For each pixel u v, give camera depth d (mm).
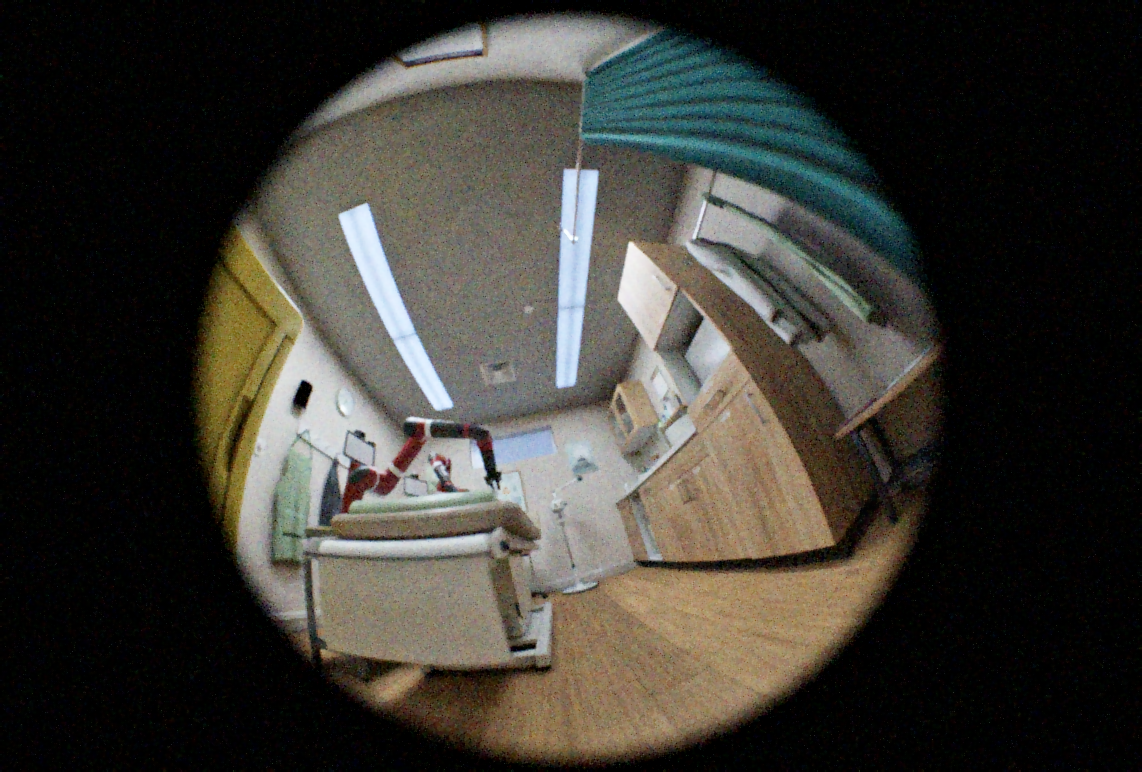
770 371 868
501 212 1442
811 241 736
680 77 252
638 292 1588
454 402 2976
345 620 284
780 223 868
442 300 1864
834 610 249
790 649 237
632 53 310
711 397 1051
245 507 542
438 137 877
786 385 829
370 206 1045
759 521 814
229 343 261
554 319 2387
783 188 248
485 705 332
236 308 276
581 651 691
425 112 712
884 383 531
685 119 330
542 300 2172
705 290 1198
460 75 515
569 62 490
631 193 1512
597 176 1365
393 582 384
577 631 946
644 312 1575
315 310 1395
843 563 394
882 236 125
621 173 1366
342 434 1767
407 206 1167
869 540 373
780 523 696
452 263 1640
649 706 266
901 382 339
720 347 1183
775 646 280
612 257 1972
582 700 348
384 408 2665
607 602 1391
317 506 1183
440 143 914
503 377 2841
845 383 743
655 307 1435
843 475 577
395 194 1065
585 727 233
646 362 2828
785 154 189
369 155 776
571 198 1433
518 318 2261
